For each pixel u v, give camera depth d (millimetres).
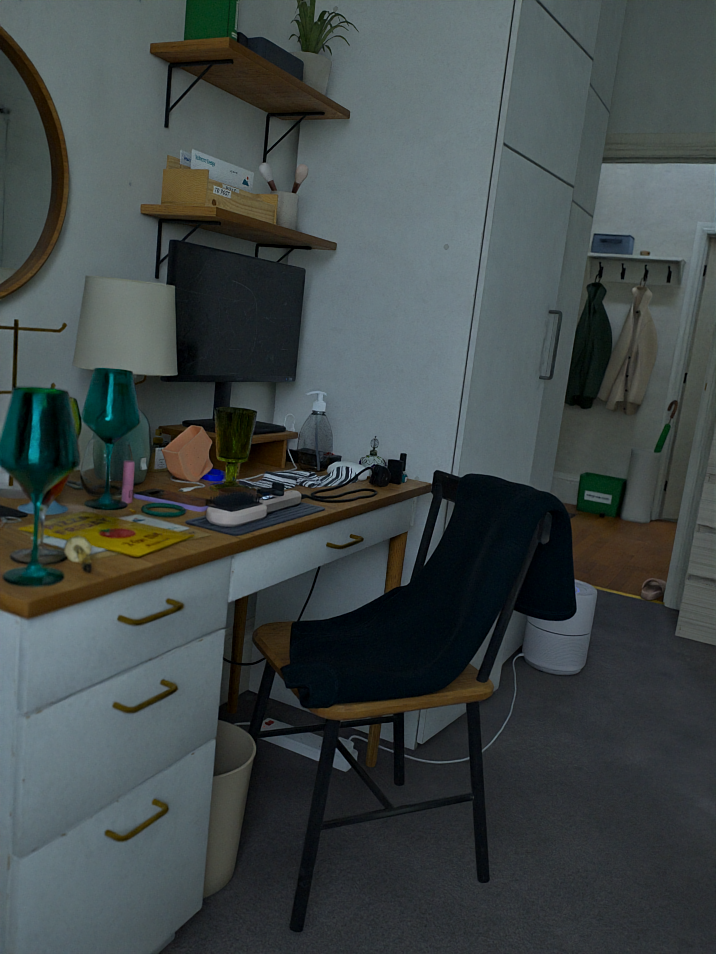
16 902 1019
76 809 1081
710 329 5634
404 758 2141
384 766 2091
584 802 2027
